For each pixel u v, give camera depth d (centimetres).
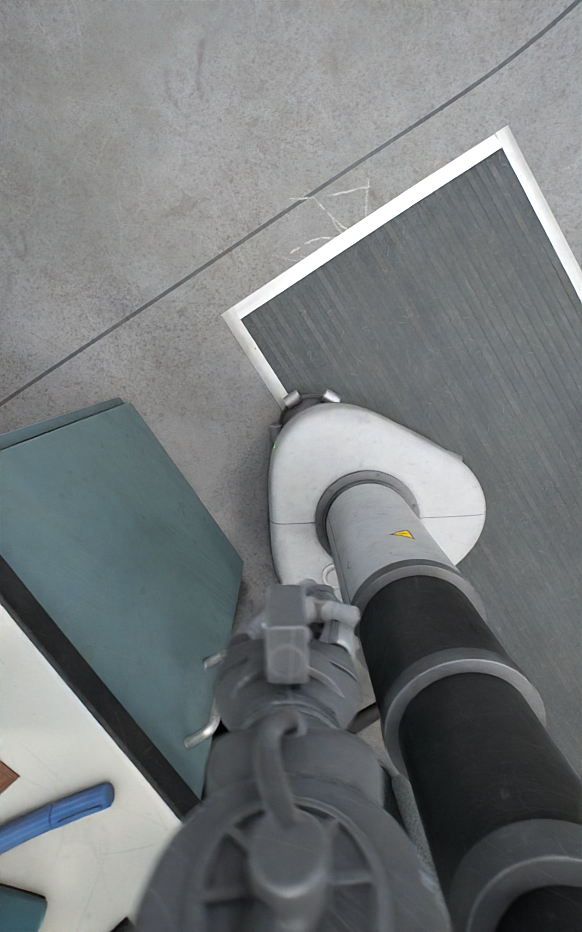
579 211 104.1
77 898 43.7
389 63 98.7
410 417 112.3
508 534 117.8
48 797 42.0
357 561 61.8
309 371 110.2
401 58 98.5
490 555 118.7
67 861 43.1
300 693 17.2
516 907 26.4
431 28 97.6
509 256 105.5
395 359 109.6
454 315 107.9
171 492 92.2
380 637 48.4
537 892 26.3
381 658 46.2
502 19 97.6
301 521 89.6
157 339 109.1
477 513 89.6
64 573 52.6
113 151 101.7
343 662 19.6
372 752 14.4
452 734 34.8
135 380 110.8
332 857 10.1
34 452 60.2
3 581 39.8
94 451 74.2
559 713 127.2
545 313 107.8
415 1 96.9
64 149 101.6
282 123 100.8
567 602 121.3
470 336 108.9
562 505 116.4
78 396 111.5
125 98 99.8
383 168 102.5
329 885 9.5
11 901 42.5
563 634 123.0
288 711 14.2
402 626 46.9
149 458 92.0
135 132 101.0
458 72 99.1
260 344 109.0
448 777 32.4
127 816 42.4
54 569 51.6
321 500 88.1
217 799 11.6
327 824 10.6
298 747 13.7
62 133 101.0
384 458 87.3
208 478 115.3
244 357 109.8
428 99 100.0
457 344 109.1
